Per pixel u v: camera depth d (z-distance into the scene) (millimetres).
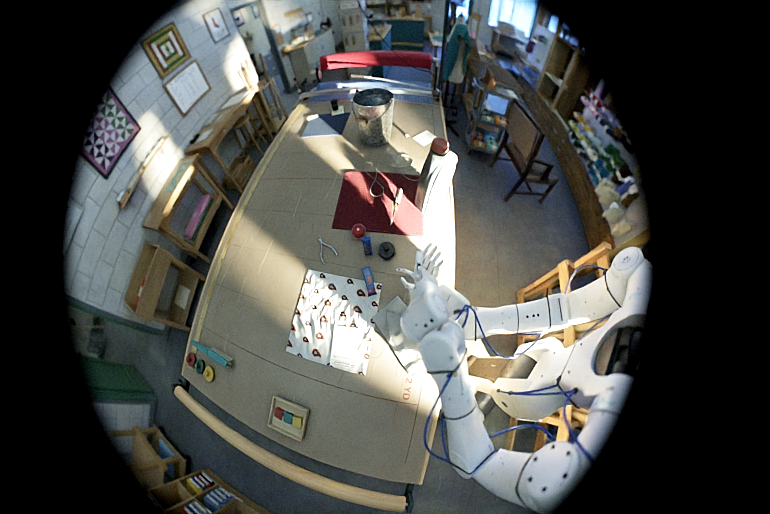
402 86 1463
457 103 2791
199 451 1281
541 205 1848
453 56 1535
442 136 1153
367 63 1483
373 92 1041
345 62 1506
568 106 1803
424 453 563
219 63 1760
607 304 241
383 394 677
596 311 274
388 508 440
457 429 336
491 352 1409
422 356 386
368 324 785
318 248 942
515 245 1721
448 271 820
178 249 1969
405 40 4042
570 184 1874
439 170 699
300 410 678
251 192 1172
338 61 1504
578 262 851
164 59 1006
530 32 3021
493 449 309
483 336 513
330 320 809
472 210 1936
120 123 845
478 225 1862
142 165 1206
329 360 749
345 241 937
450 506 942
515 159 1648
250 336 821
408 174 1043
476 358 861
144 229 1440
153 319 1332
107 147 790
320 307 835
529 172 1568
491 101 2812
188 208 2039
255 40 3879
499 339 1434
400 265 860
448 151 650
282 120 3060
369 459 582
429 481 1081
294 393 711
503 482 194
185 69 1324
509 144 1765
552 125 2102
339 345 766
